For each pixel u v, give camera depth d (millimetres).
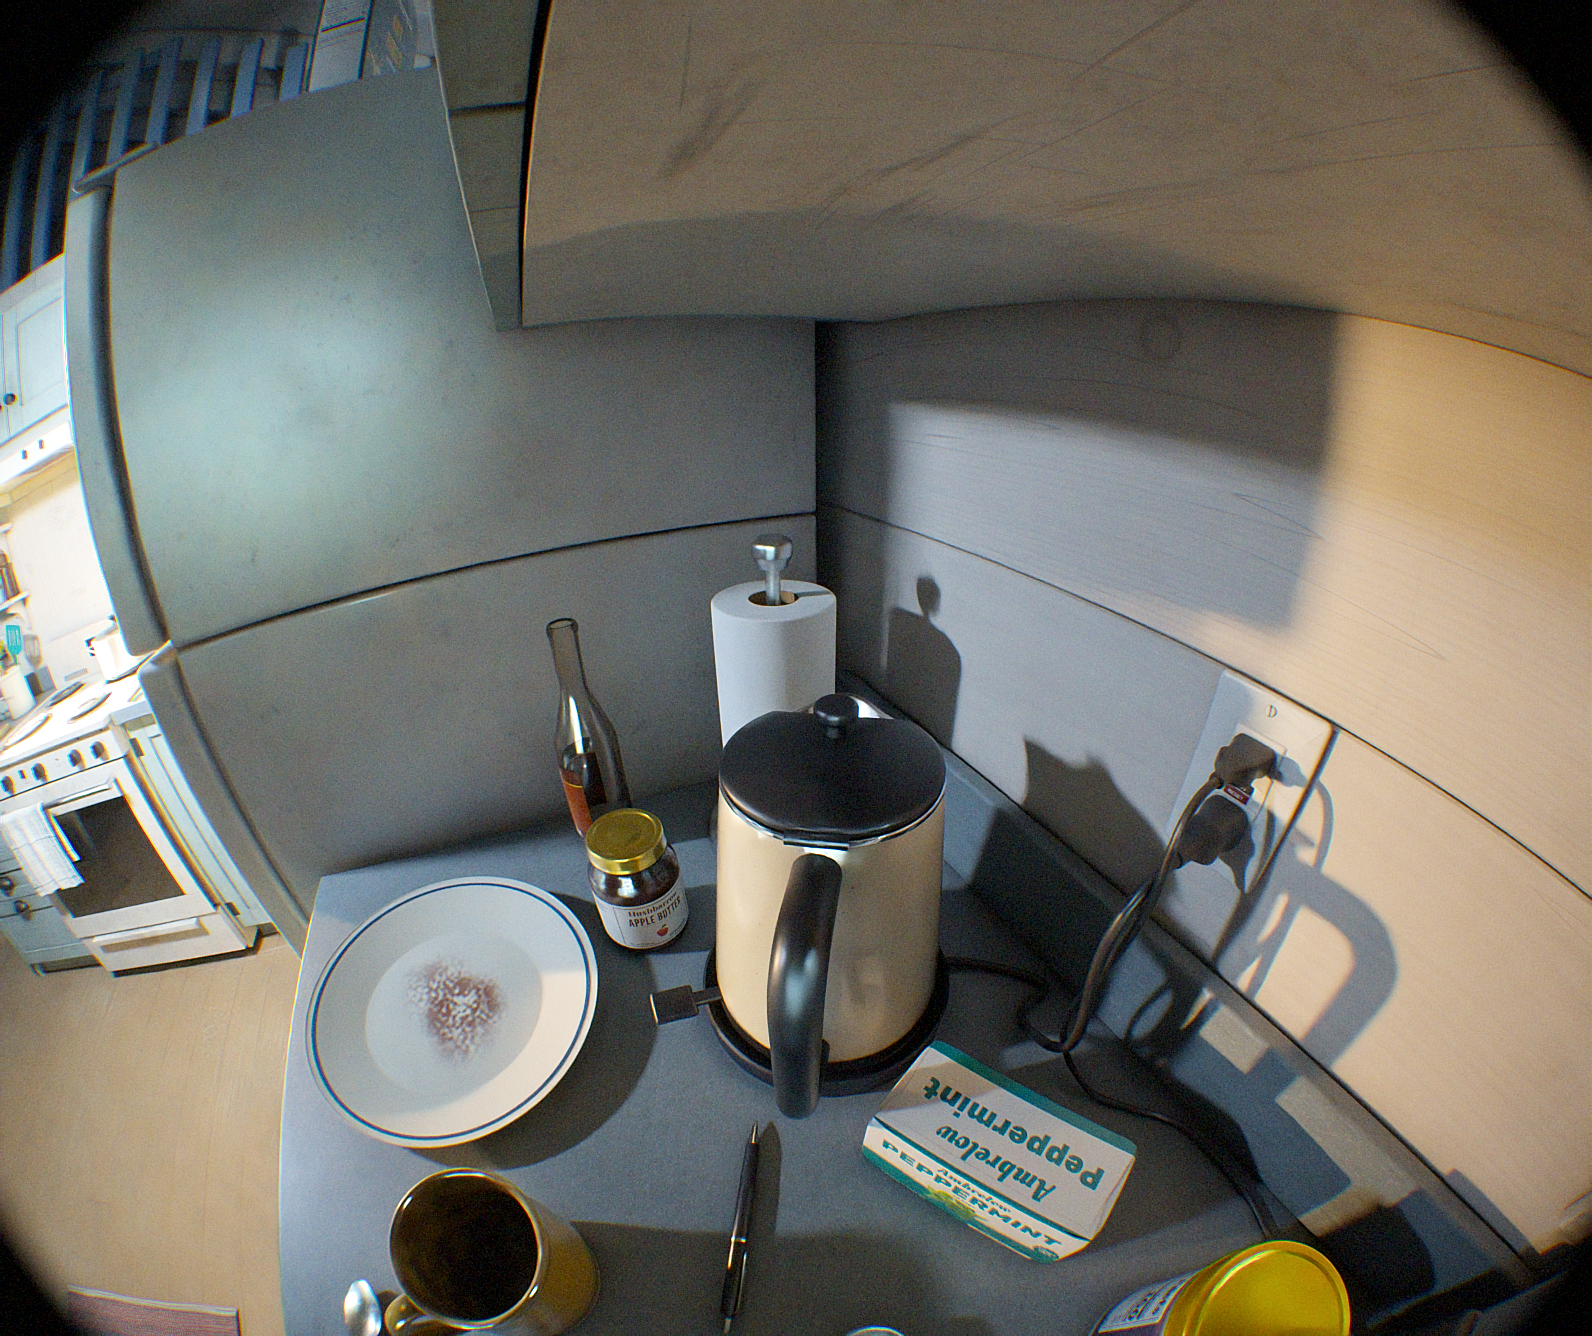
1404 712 169
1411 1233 105
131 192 130
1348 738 199
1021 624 403
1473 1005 126
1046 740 404
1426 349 115
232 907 1170
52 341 455
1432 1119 131
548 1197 253
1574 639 86
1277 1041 228
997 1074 268
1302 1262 109
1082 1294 190
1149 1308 141
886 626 573
